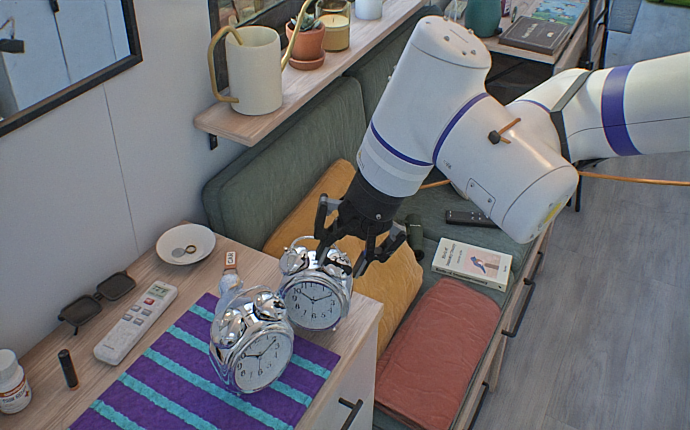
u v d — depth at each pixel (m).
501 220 0.688
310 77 1.316
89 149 0.977
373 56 1.724
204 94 1.193
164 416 0.877
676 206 2.659
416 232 1.704
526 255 1.764
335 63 1.372
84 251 1.025
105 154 1.009
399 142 0.753
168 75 1.091
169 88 1.102
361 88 1.663
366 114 1.697
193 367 0.944
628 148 0.709
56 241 0.967
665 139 0.669
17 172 0.873
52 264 0.972
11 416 0.881
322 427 0.964
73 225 0.989
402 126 0.744
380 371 1.362
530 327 2.119
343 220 0.867
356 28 1.532
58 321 1.015
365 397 1.134
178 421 0.870
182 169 1.194
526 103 0.732
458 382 1.336
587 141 0.733
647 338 2.080
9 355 0.863
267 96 1.170
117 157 1.035
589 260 2.387
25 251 0.920
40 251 0.945
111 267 1.092
